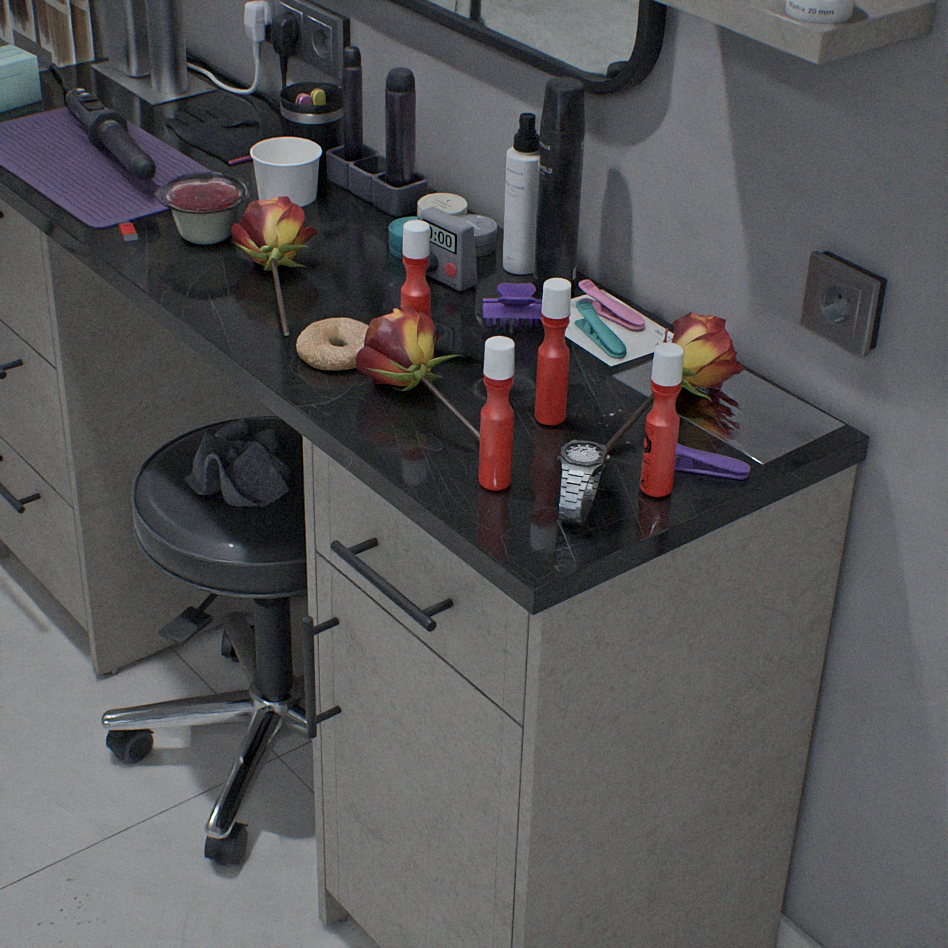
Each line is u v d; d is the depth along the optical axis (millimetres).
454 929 1969
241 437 2293
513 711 1708
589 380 1885
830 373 1840
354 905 2172
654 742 1830
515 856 1801
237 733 2590
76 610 2657
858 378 1810
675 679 1800
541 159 1966
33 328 2418
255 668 2538
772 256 1853
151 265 2090
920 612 1847
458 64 2186
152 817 2442
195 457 2233
